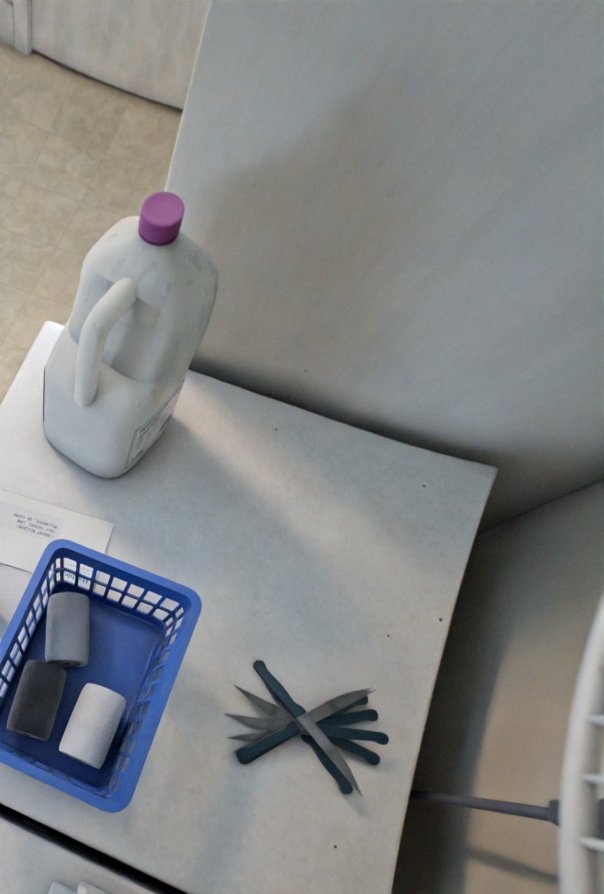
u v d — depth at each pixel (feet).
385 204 1.950
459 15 1.715
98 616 2.352
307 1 1.740
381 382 2.459
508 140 1.828
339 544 2.455
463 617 2.869
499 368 2.273
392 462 2.574
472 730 2.497
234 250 2.206
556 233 1.954
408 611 2.362
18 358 8.118
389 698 2.255
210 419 2.651
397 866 2.593
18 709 2.070
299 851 2.089
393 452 2.589
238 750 2.164
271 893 2.048
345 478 2.552
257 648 2.319
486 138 1.828
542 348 2.196
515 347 2.204
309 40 1.771
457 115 1.806
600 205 1.911
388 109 1.814
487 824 2.265
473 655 2.684
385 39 1.746
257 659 2.306
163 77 9.248
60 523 2.488
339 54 1.773
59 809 2.137
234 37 1.805
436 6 1.711
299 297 2.267
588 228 1.945
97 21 9.205
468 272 2.044
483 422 2.475
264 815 2.127
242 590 2.396
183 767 2.180
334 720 2.202
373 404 2.571
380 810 2.130
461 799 2.078
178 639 1.982
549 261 2.003
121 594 2.222
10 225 8.873
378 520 2.488
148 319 1.917
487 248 1.991
